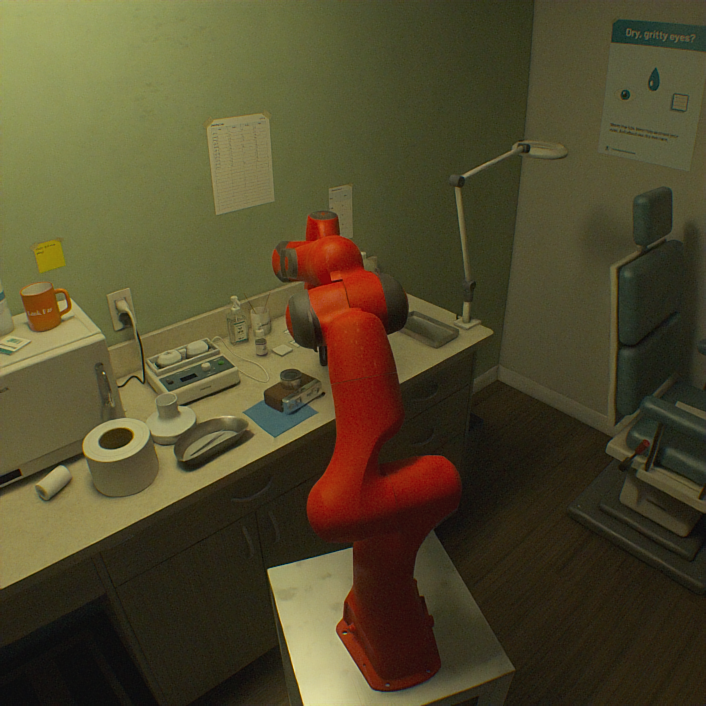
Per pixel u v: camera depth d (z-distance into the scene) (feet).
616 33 6.781
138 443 3.930
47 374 3.816
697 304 7.246
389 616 3.107
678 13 6.074
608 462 8.468
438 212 7.744
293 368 5.458
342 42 5.682
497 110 7.805
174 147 4.933
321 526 2.725
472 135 7.636
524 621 6.131
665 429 6.345
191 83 4.801
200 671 4.936
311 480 4.983
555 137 8.074
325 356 5.420
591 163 7.782
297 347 5.814
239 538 4.624
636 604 6.202
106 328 5.133
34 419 3.859
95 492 3.967
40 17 3.760
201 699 5.357
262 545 4.859
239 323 5.759
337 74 5.800
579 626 6.015
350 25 5.661
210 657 4.957
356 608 3.217
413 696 2.999
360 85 6.055
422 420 5.853
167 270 5.351
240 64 5.039
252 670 5.674
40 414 3.879
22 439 3.843
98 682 5.235
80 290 4.830
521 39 7.594
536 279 9.234
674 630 5.829
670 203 6.155
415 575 3.765
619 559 6.820
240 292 6.028
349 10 5.579
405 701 2.974
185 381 4.902
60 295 4.719
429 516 2.838
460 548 7.131
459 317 6.359
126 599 4.017
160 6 4.338
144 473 3.971
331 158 6.176
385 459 5.656
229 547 4.582
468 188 8.000
